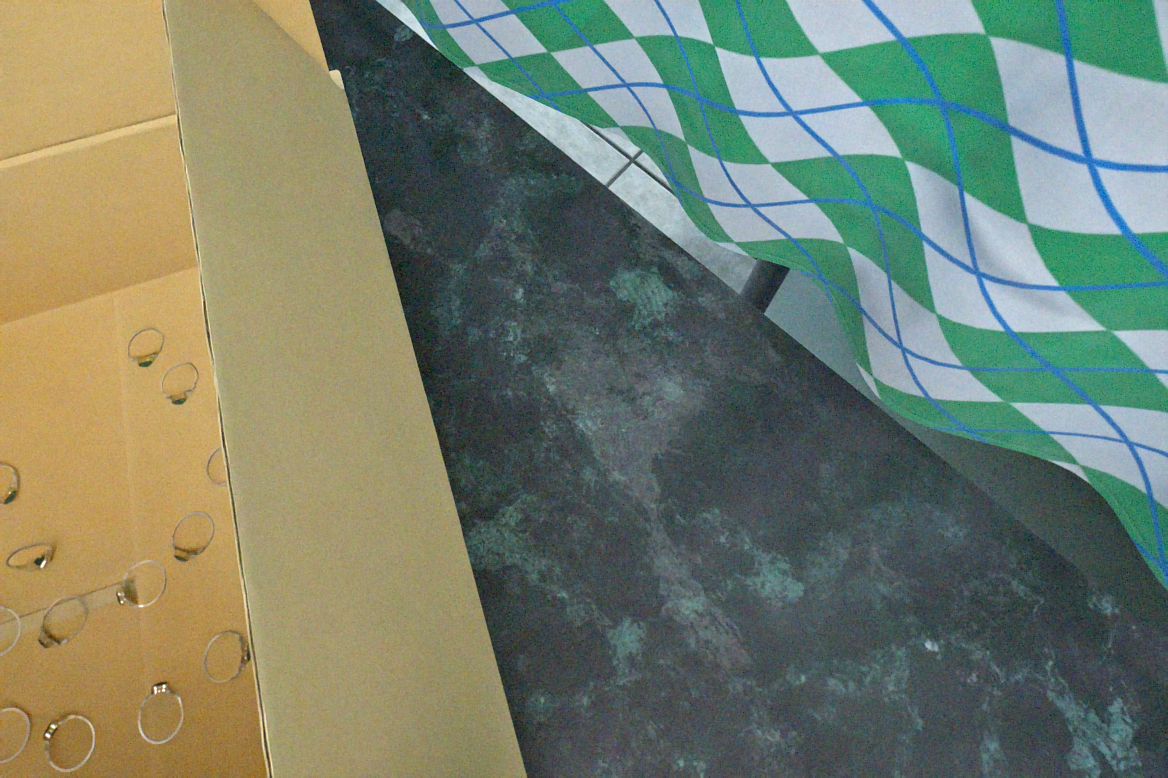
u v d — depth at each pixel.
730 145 0.474
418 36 0.637
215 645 0.426
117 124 0.415
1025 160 0.334
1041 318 0.374
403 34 0.638
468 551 0.456
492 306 0.527
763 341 0.514
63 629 0.435
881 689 0.422
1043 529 1.015
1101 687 0.422
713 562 0.452
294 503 0.233
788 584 0.447
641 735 0.413
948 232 0.392
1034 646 0.431
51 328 0.517
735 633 0.435
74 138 0.413
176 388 0.493
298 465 0.243
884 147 0.416
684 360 0.508
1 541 0.456
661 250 0.545
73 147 0.419
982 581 0.447
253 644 0.195
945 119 0.376
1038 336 0.385
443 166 0.579
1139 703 0.419
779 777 0.405
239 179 0.286
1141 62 0.275
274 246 0.288
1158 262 0.323
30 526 0.460
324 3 0.654
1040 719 0.416
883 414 0.491
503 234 0.552
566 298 0.529
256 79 0.336
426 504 0.308
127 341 0.507
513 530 0.461
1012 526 0.460
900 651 0.431
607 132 1.584
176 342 0.507
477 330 0.519
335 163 0.375
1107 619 0.437
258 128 0.318
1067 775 0.404
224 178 0.277
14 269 0.480
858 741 0.412
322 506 0.245
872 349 0.484
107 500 0.466
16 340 0.513
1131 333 0.364
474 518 0.464
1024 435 0.463
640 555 0.454
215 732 0.408
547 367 0.507
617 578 0.449
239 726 0.409
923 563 0.451
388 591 0.257
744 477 0.474
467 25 0.580
